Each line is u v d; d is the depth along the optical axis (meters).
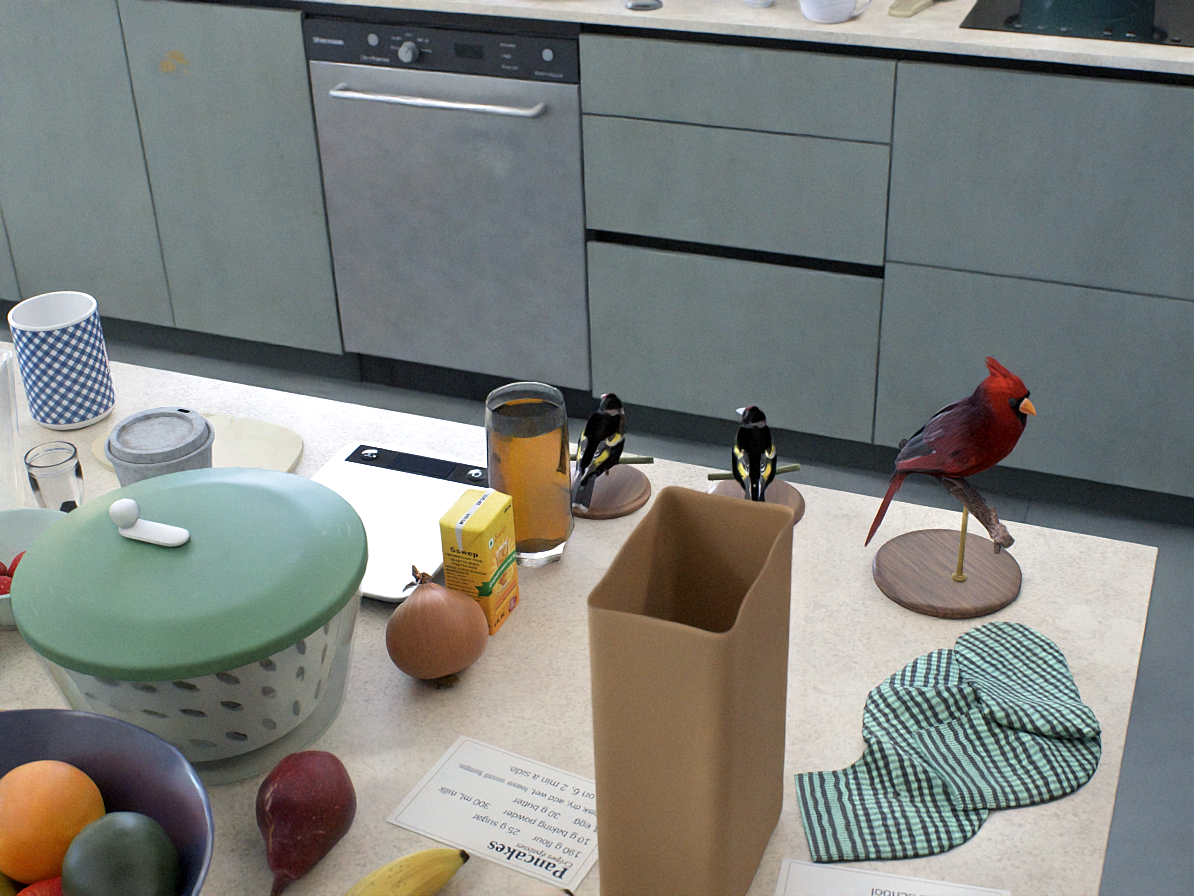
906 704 1.164
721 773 0.911
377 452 1.488
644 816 0.952
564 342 3.277
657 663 0.888
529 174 3.113
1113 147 2.659
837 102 2.805
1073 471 2.981
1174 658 2.672
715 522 0.992
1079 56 2.596
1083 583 1.312
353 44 3.119
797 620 1.280
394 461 1.475
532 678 1.226
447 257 3.283
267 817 1.036
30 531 1.344
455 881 1.044
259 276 3.498
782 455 3.282
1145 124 2.621
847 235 2.922
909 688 1.171
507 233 3.199
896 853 1.049
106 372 1.591
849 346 3.032
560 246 3.167
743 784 0.961
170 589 1.085
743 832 0.982
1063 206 2.742
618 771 0.939
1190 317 2.751
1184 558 2.925
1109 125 2.644
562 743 1.159
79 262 3.683
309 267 3.433
